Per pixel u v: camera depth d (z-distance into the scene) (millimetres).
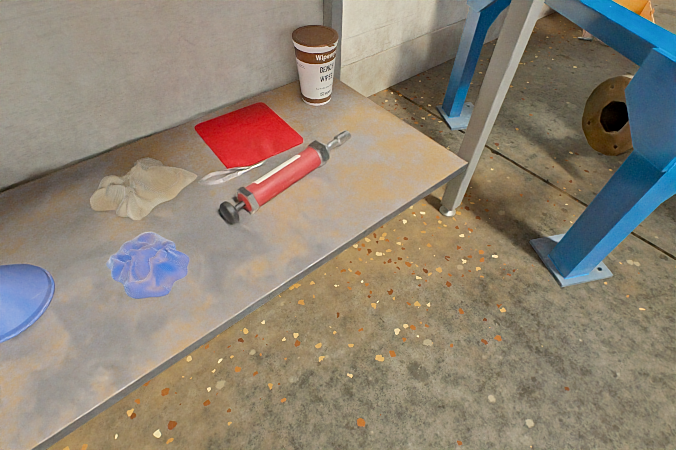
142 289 613
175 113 949
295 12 993
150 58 832
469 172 899
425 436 678
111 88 818
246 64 994
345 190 798
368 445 666
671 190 679
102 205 744
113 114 854
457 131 1278
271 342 784
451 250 950
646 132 636
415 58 1448
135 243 657
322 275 893
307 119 962
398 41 1325
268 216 746
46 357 556
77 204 754
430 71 1542
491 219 1021
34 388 528
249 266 668
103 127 857
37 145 794
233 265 669
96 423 679
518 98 1423
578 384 743
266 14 944
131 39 786
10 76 696
